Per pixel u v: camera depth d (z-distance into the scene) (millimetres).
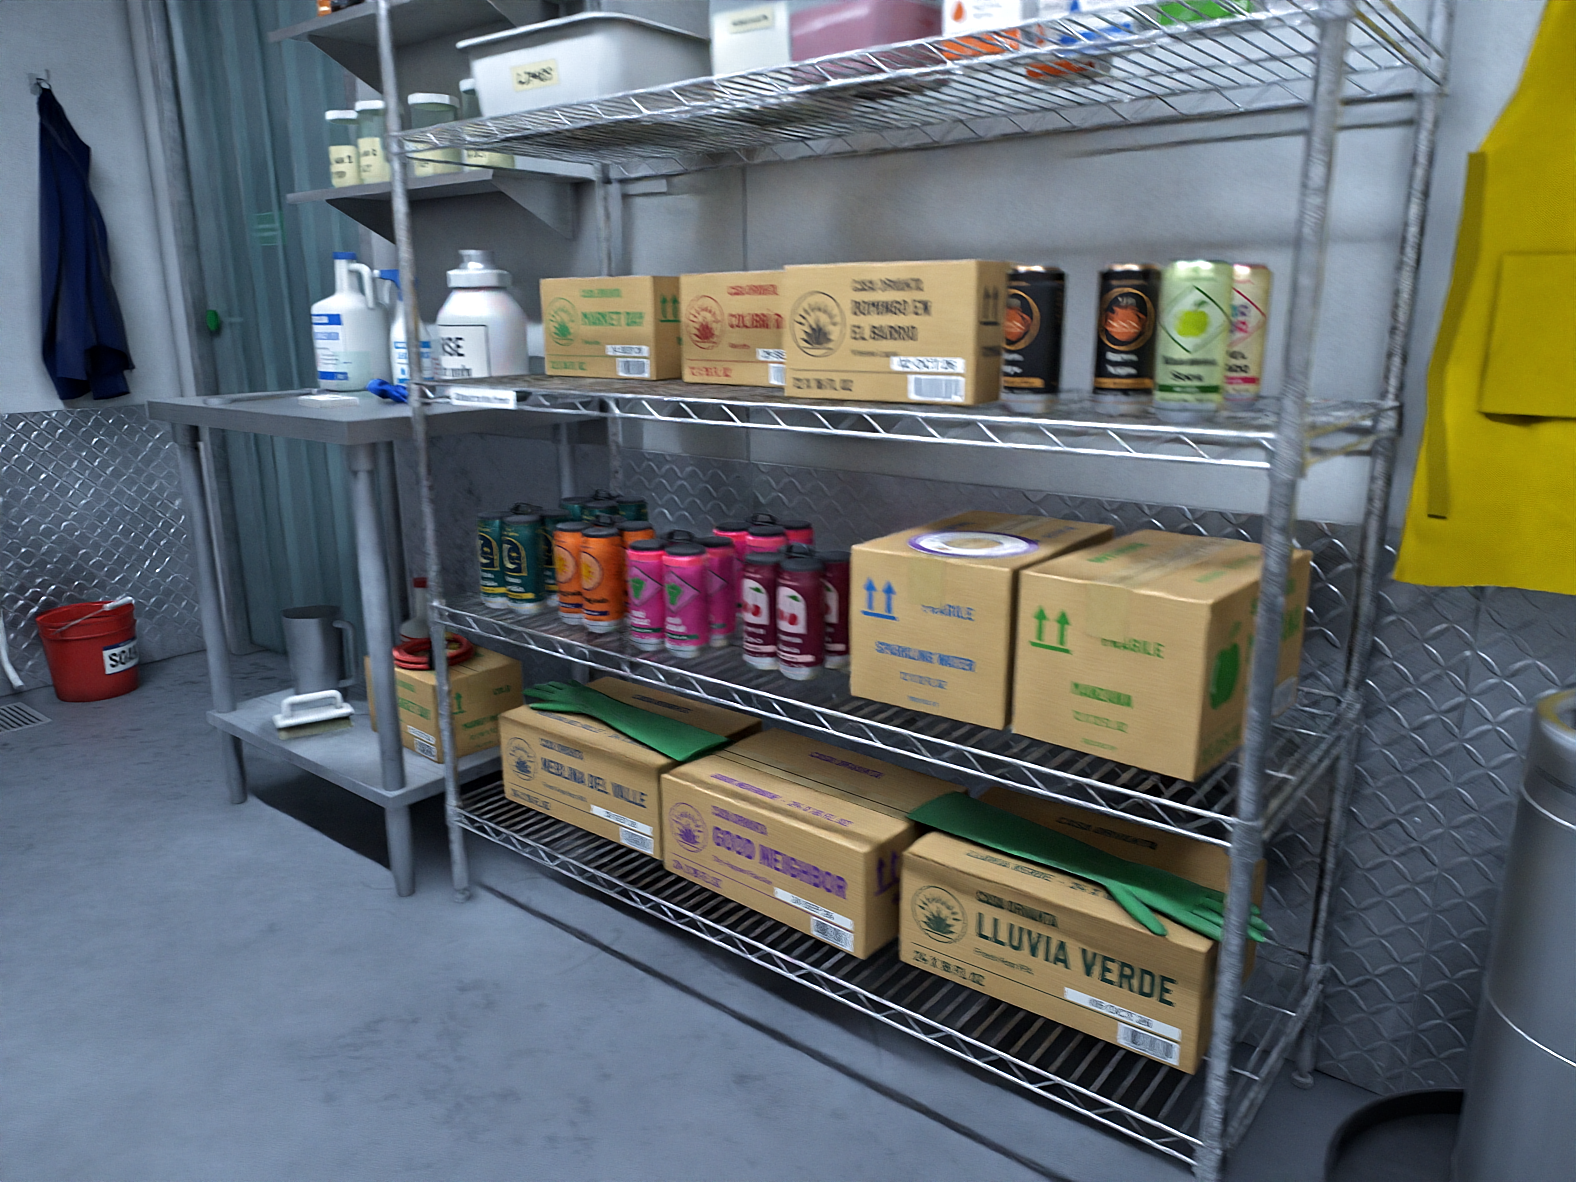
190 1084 1584
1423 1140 1303
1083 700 1244
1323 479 1434
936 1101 1541
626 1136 1479
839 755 1806
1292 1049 1611
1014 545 1391
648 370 1805
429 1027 1706
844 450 1902
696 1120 1507
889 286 1323
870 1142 1466
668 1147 1459
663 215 2053
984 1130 1486
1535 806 1004
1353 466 1408
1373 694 1444
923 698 1381
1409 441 1363
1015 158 1606
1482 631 1352
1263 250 1423
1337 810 1453
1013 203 1622
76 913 2036
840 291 1362
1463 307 1240
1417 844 1448
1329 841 1467
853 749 2019
